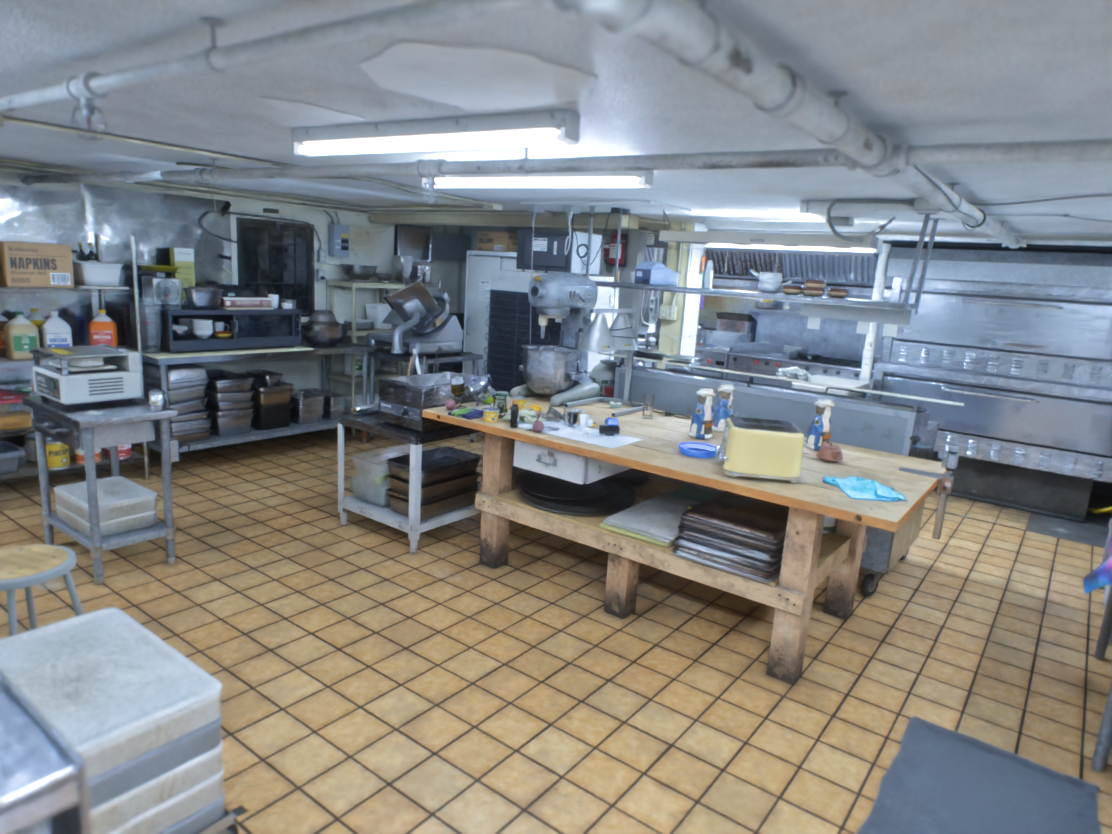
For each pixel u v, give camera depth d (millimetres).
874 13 1181
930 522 5342
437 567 4005
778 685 3045
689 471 3044
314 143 2618
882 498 2820
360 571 3892
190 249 5508
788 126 2065
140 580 3626
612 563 3533
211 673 2872
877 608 3842
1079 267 5161
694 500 3960
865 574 4290
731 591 3121
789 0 1149
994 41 1274
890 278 7094
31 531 4143
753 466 2955
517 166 2651
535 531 4649
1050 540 5111
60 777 1029
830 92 1668
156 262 5520
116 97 2263
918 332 5974
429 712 2712
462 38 1449
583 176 3080
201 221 5704
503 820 2207
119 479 4004
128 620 2174
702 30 1073
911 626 3660
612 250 6870
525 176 3223
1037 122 1835
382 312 6944
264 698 2734
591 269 5147
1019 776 2552
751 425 3047
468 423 3764
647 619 3556
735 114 1958
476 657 3113
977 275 5544
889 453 3620
